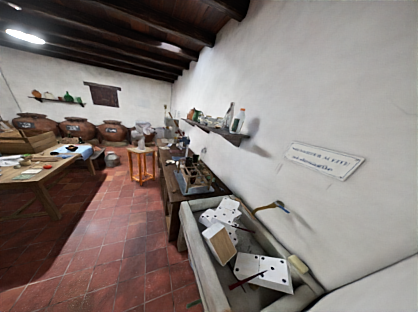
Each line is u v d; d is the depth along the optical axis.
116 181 2.343
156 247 1.333
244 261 0.706
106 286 1.004
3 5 1.533
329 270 0.587
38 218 1.465
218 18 1.271
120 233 1.424
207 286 0.564
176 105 3.811
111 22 1.573
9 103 3.253
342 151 0.540
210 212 0.970
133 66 3.139
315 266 0.636
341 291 0.496
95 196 1.914
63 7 1.396
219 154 1.501
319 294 0.576
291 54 0.727
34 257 1.118
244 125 1.096
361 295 0.342
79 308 0.882
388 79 0.434
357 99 0.499
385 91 0.440
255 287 0.631
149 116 4.721
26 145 1.546
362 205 0.492
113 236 1.382
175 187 1.218
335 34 0.555
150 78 3.902
